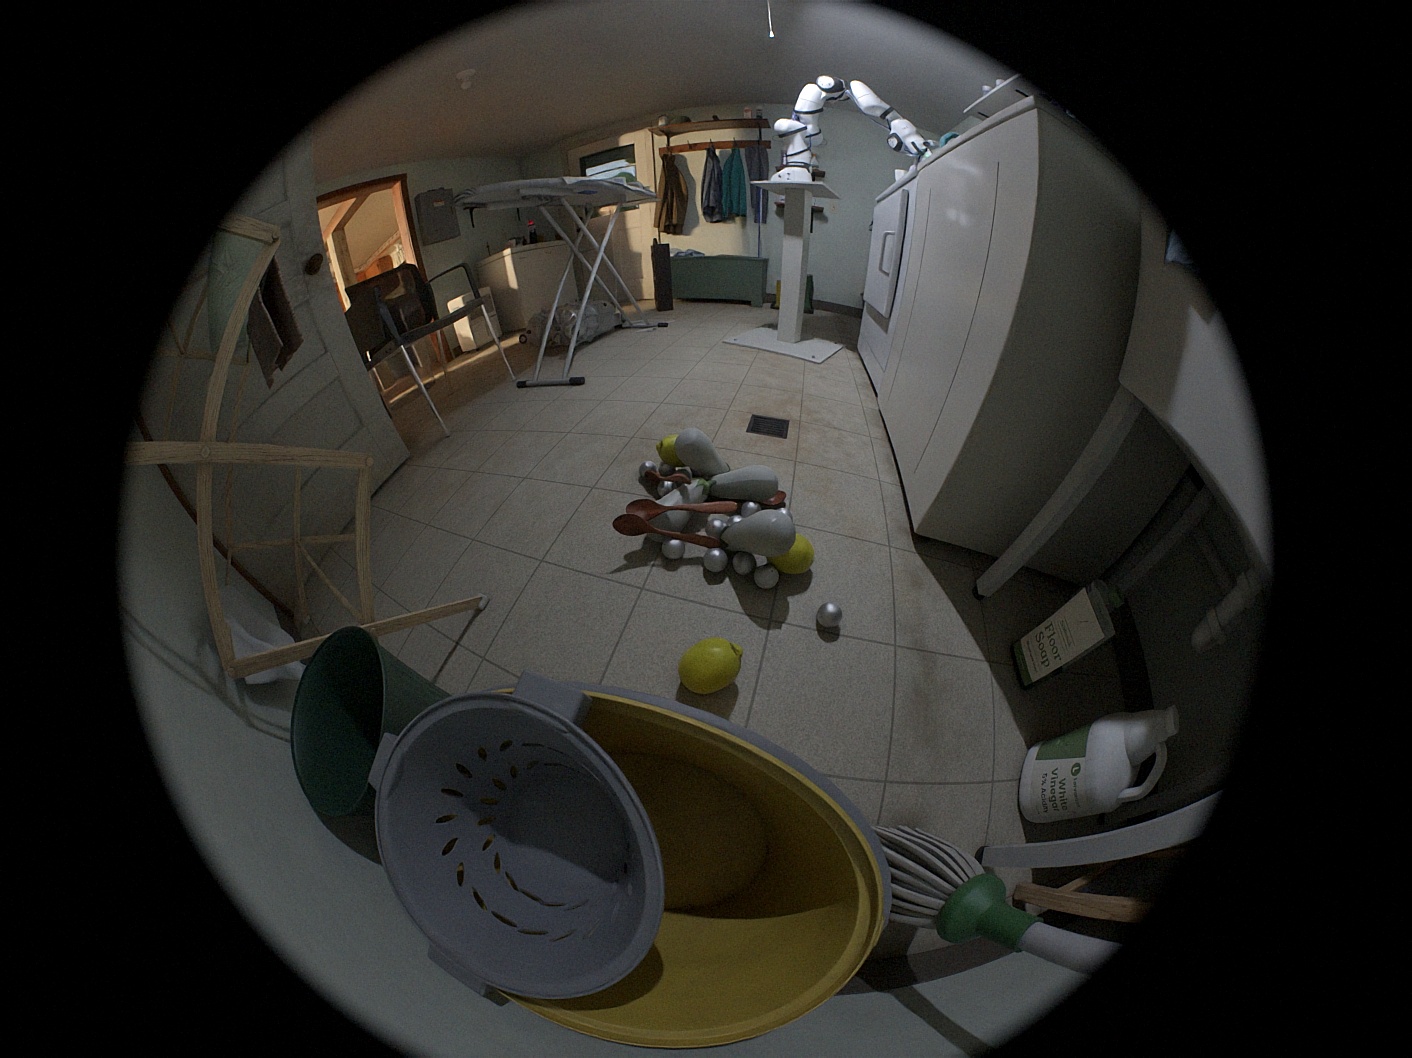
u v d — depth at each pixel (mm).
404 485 857
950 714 390
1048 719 329
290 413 410
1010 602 501
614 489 744
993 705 381
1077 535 389
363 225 935
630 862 173
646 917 101
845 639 495
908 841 204
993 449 386
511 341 2090
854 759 375
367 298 490
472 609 550
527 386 1252
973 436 390
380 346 801
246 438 266
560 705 180
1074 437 278
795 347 1408
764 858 297
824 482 739
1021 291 189
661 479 682
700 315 1991
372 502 823
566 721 171
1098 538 357
